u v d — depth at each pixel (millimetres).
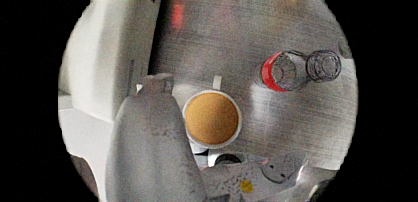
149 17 226
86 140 743
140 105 66
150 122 57
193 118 215
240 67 257
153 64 287
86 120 728
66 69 216
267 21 238
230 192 59
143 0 199
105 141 912
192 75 275
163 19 272
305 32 228
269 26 239
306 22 225
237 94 264
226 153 423
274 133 260
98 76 200
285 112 252
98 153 855
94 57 198
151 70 290
